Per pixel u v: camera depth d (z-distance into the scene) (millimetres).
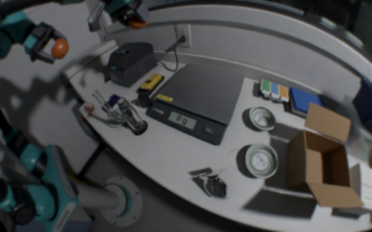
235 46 449
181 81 445
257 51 413
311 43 248
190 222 756
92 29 181
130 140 353
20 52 237
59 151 733
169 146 331
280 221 157
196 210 824
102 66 639
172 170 285
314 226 107
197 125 335
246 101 411
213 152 307
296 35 268
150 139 351
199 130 328
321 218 111
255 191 223
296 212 156
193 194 242
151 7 488
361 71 132
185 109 355
